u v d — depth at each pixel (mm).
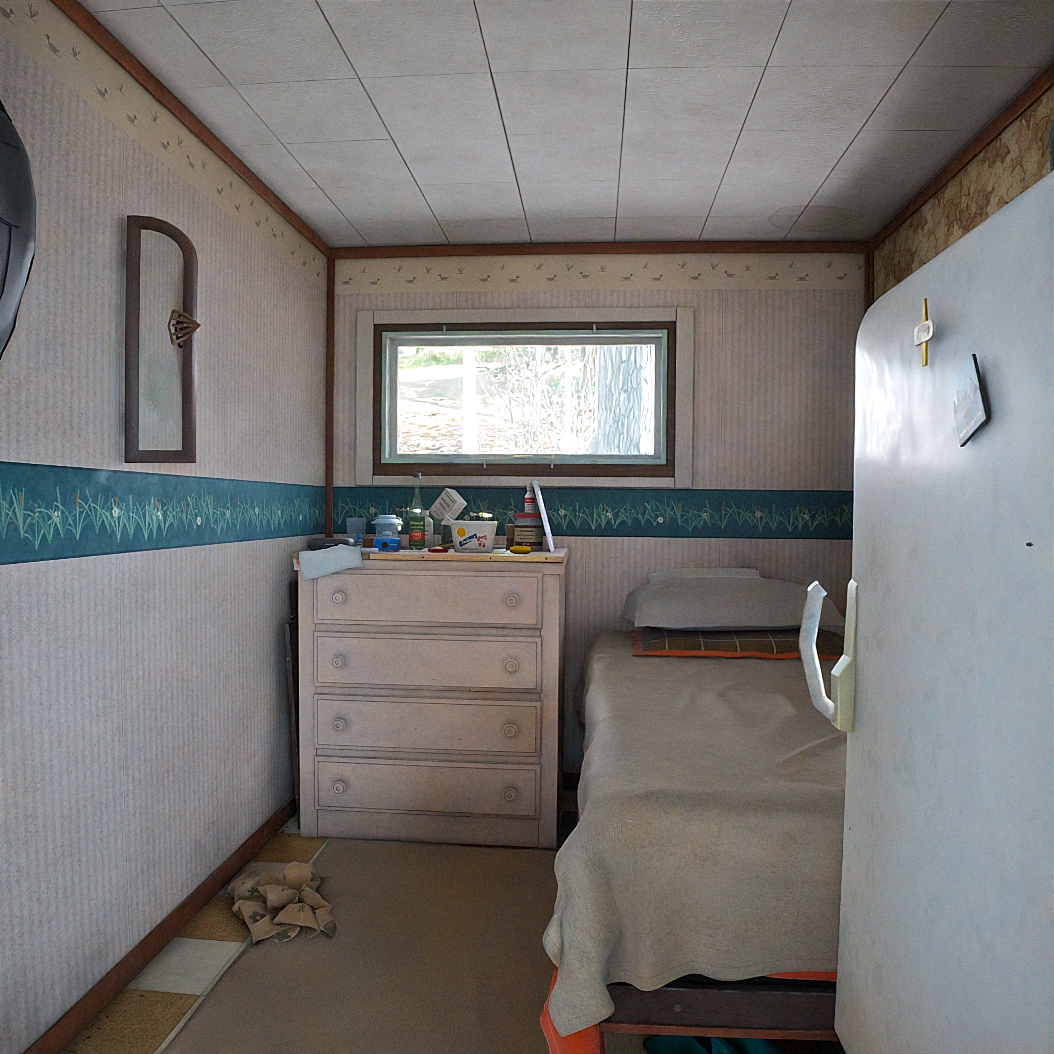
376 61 1793
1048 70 1736
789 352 3013
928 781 765
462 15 1617
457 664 2561
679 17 1615
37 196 1467
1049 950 553
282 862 2440
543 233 2961
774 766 1446
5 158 1249
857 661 1021
